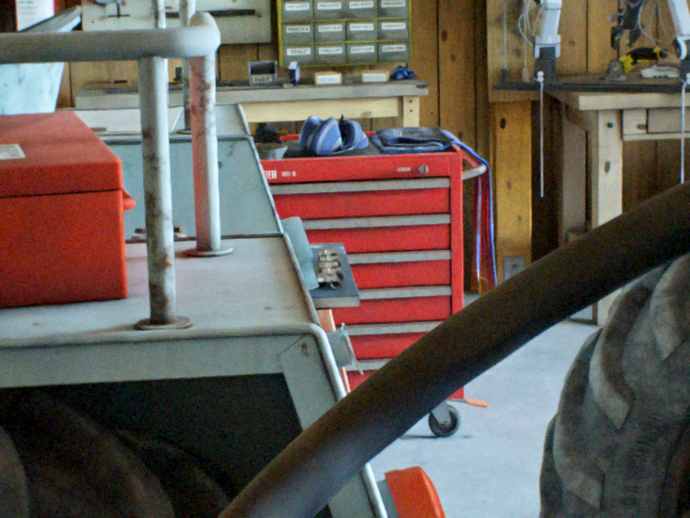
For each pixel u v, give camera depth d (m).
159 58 1.602
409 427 0.749
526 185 7.061
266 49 6.994
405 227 5.143
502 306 0.755
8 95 2.261
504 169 7.039
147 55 1.599
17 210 1.743
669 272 2.970
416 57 7.059
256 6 6.916
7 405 1.792
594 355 3.000
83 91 6.605
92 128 2.095
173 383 2.106
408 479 1.878
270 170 5.067
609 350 2.993
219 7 6.903
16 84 2.266
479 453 5.186
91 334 1.631
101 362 1.640
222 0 6.899
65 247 1.762
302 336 1.654
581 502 3.017
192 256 1.986
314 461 0.721
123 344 1.639
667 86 6.495
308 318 1.688
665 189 7.265
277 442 2.133
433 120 7.117
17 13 6.745
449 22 7.044
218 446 2.127
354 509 1.692
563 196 7.103
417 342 0.758
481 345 0.753
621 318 3.028
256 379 2.115
